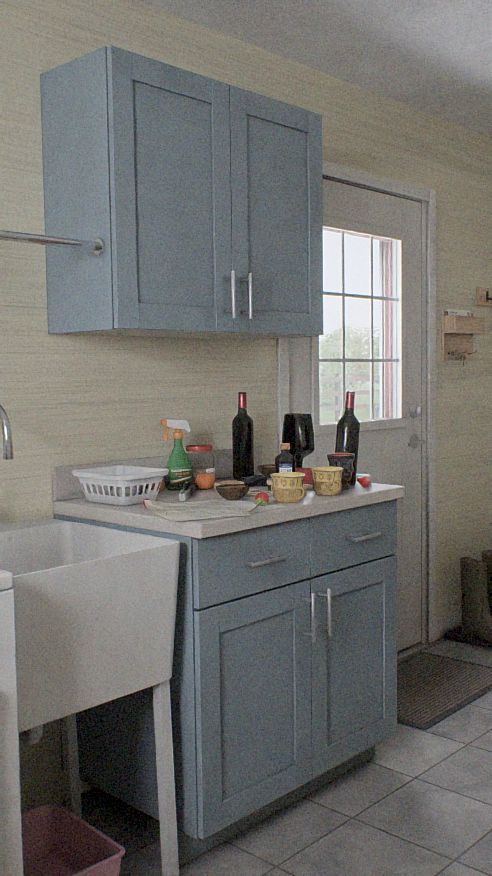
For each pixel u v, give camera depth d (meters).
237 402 3.111
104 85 2.273
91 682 1.957
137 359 2.769
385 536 2.744
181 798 2.243
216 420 3.038
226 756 2.263
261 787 2.357
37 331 2.496
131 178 2.316
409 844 2.361
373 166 3.655
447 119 4.044
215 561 2.194
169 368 2.869
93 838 2.206
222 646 2.236
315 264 2.893
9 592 1.626
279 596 2.380
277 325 2.767
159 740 2.157
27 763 2.529
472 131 4.240
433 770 2.796
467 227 4.241
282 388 3.262
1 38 2.377
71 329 2.439
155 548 2.058
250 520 2.250
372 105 3.633
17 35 2.412
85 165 2.349
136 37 2.715
